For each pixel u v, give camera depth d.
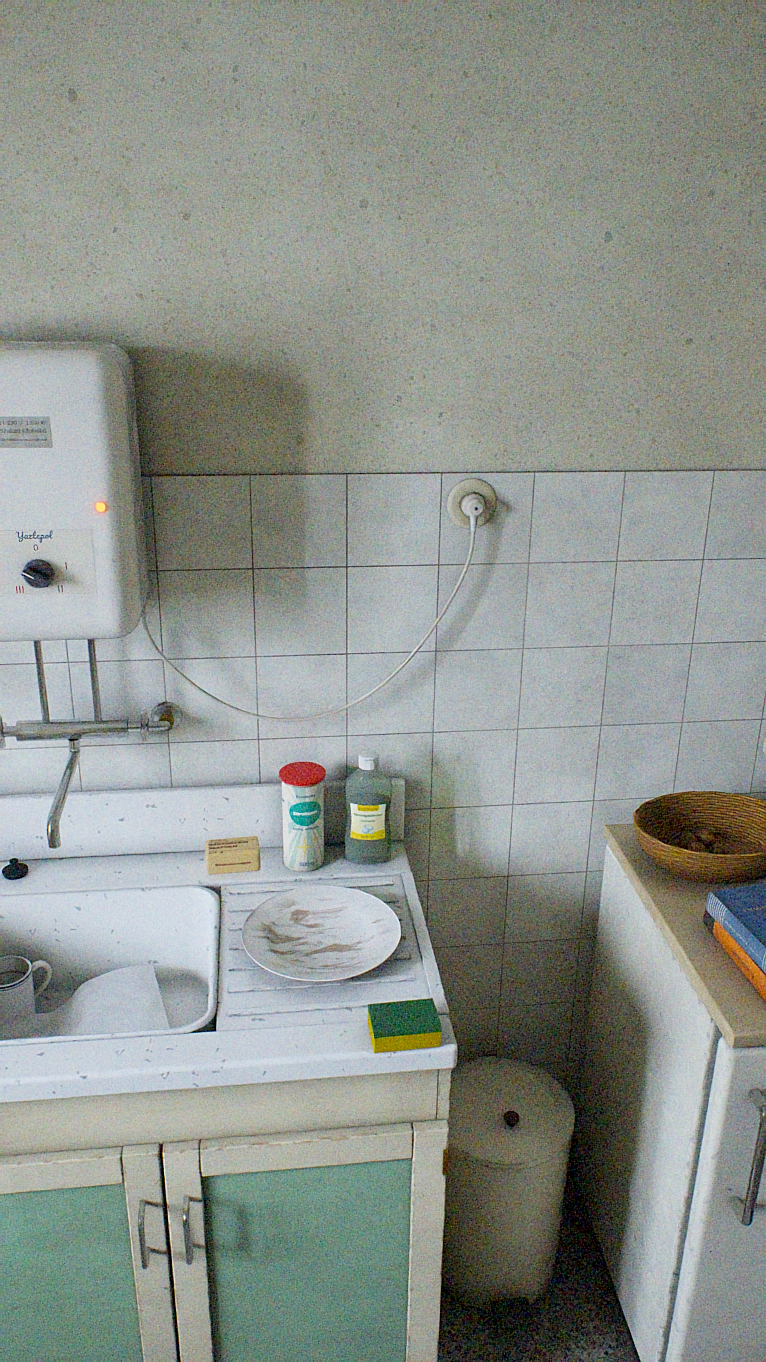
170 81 1.449
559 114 1.525
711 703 1.910
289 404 1.629
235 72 1.455
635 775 1.946
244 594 1.726
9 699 1.742
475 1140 1.875
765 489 1.772
